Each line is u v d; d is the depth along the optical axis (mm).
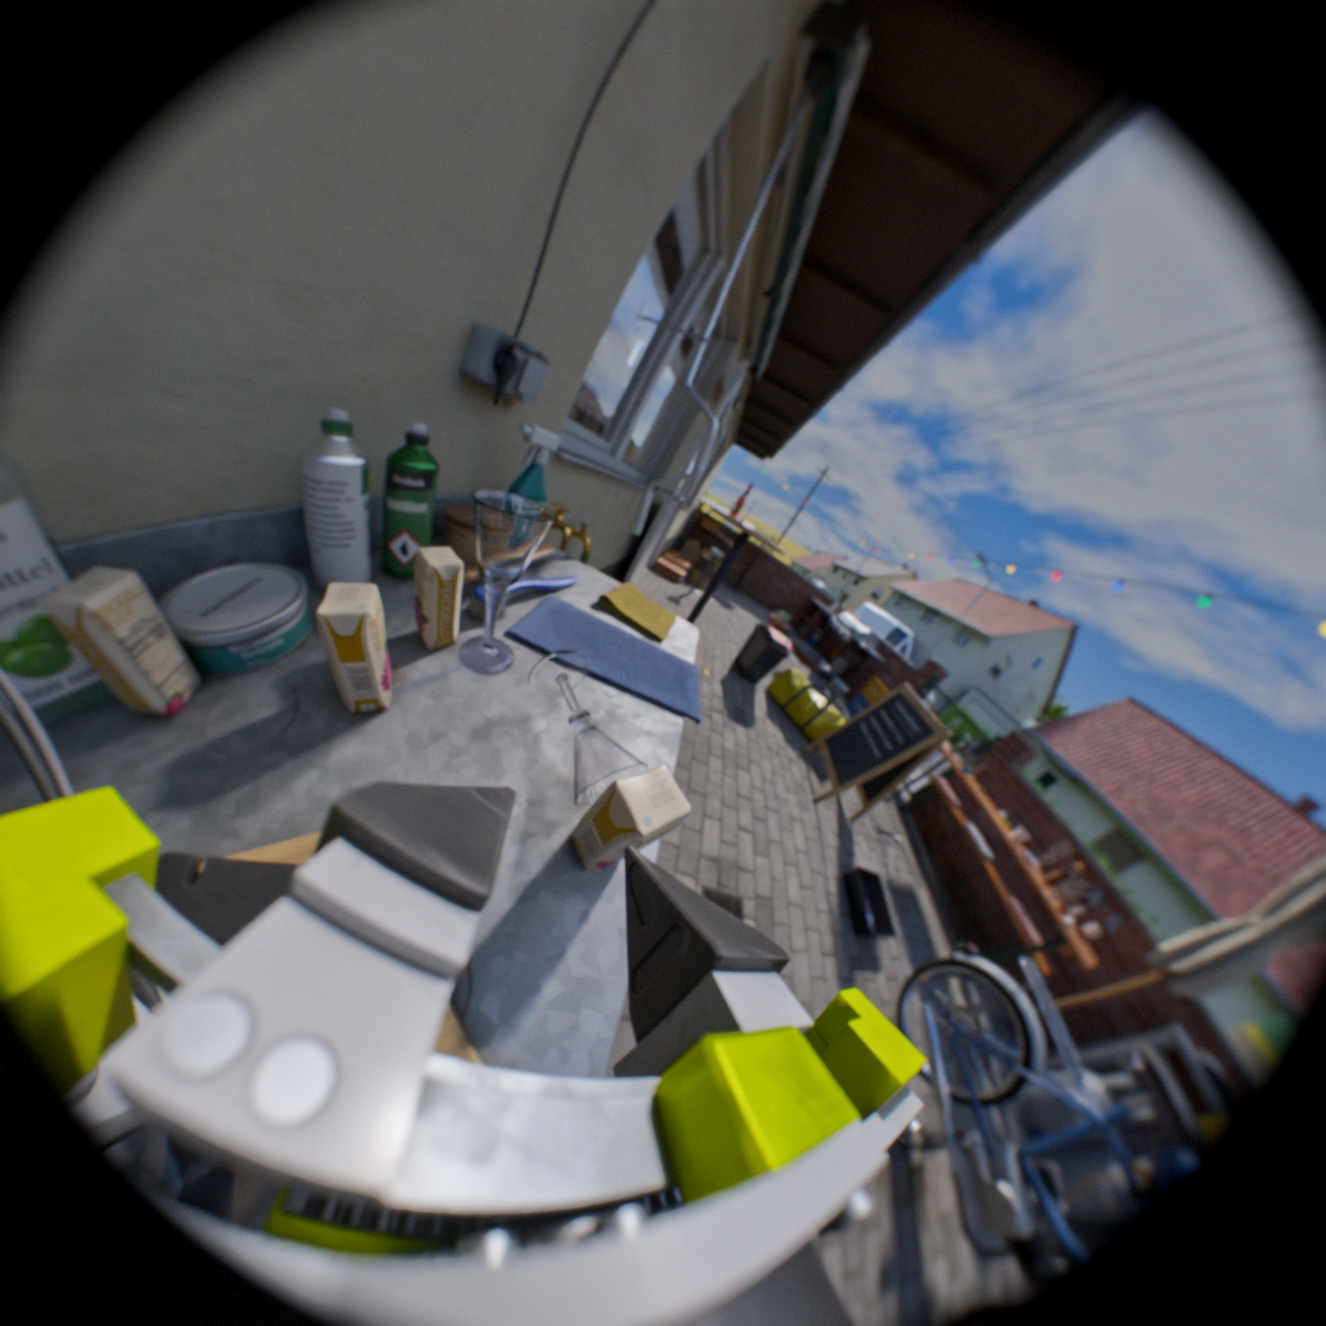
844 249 553
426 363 215
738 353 1309
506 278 203
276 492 152
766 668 2391
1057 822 904
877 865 1333
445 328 200
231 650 102
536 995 98
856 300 749
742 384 2013
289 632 145
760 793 1439
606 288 335
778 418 2656
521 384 327
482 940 109
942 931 1030
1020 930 692
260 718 110
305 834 92
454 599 232
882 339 970
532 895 143
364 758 145
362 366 157
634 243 282
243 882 51
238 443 98
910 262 450
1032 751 1298
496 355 260
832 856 1262
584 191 154
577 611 439
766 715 2174
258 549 154
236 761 85
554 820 192
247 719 103
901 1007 569
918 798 2095
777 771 1666
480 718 226
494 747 213
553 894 150
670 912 56
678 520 3825
